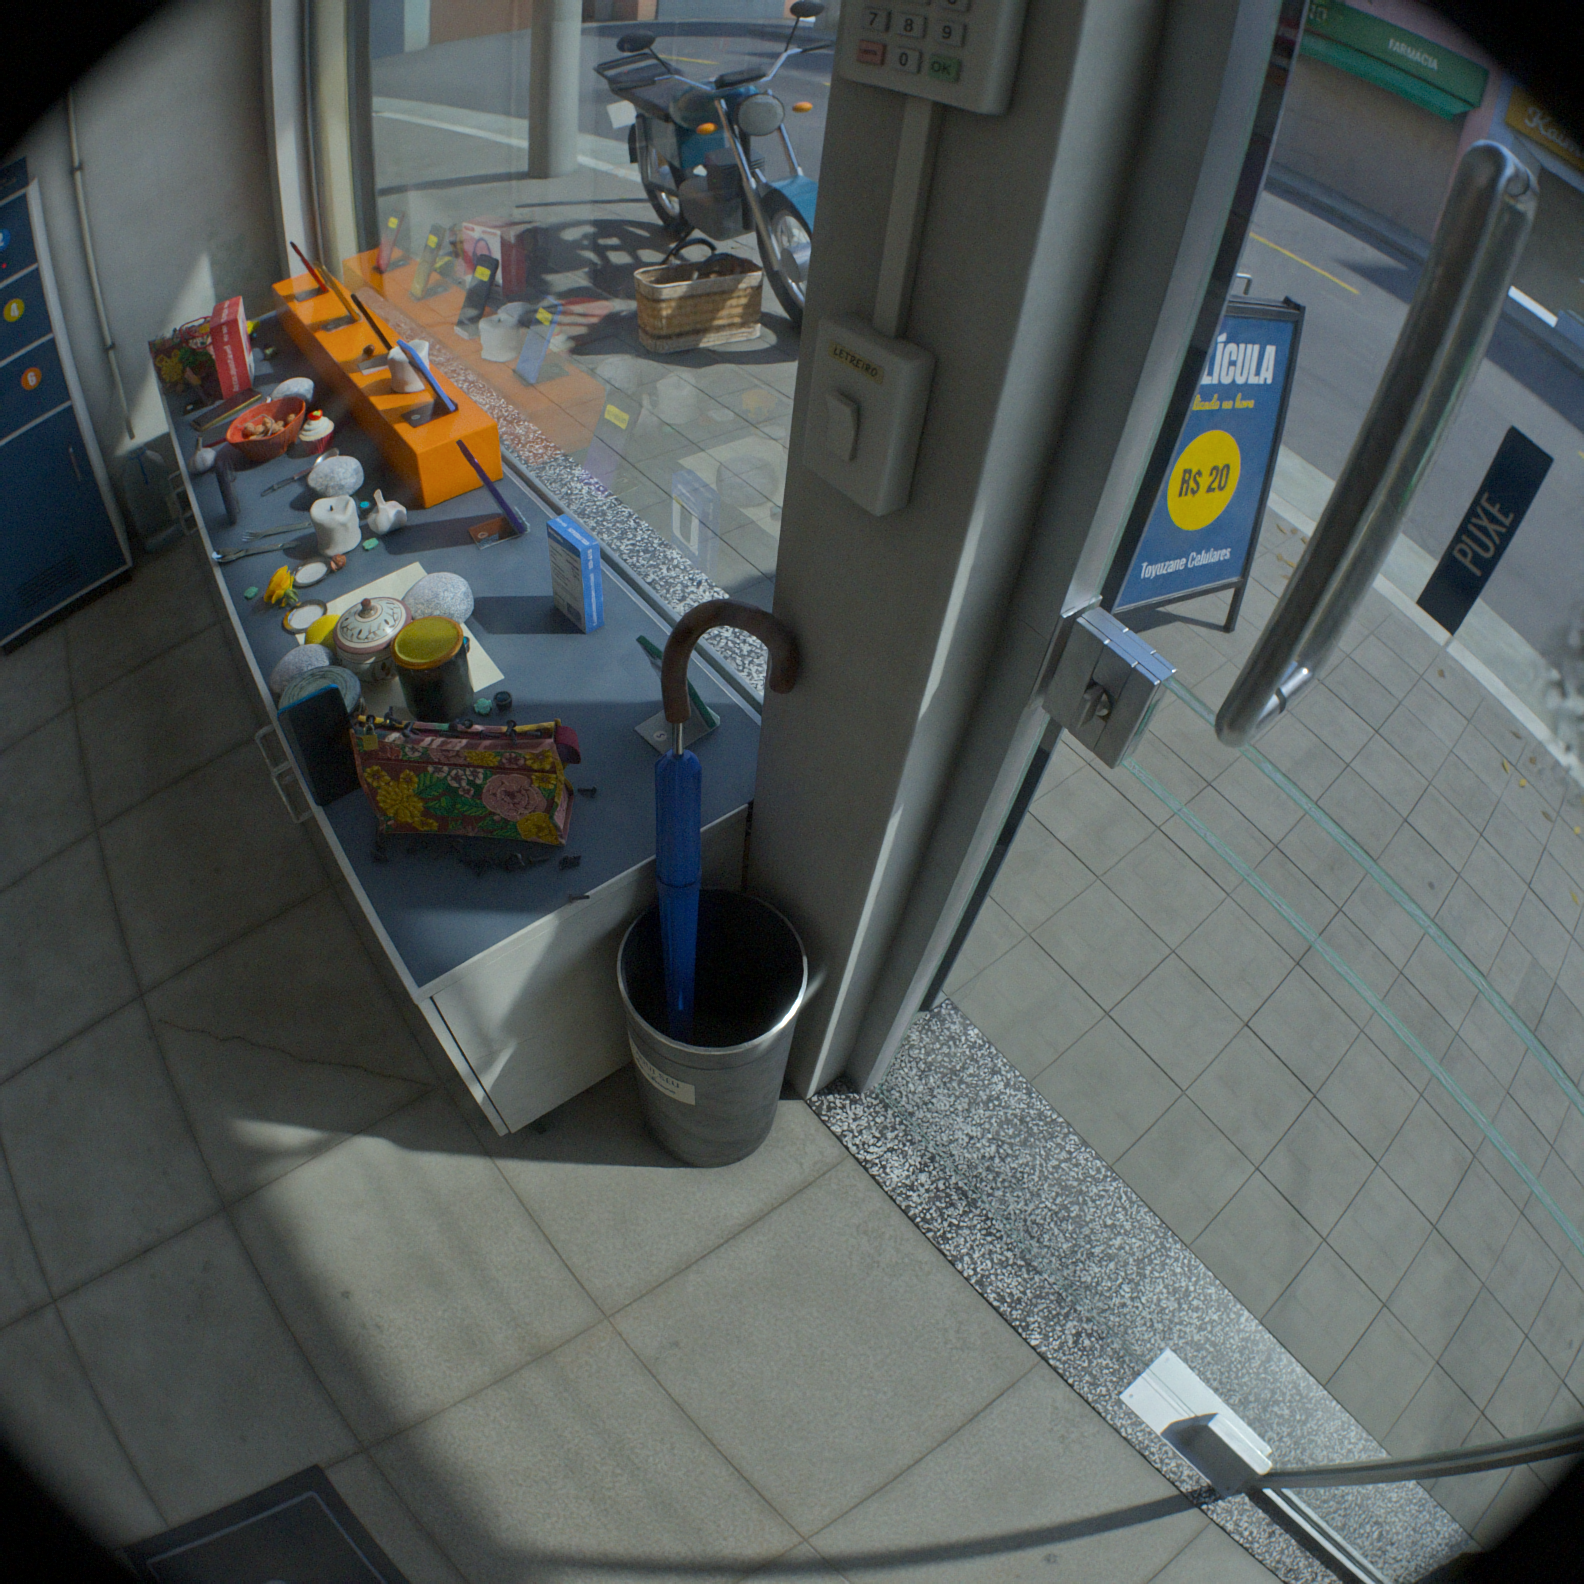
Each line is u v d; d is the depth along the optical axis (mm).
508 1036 1063
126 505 2075
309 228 1786
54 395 1487
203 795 1646
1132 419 528
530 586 1249
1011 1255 1281
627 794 1049
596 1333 1162
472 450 1327
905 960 1102
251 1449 933
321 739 931
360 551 1278
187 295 1779
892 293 509
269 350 1692
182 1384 969
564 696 1130
